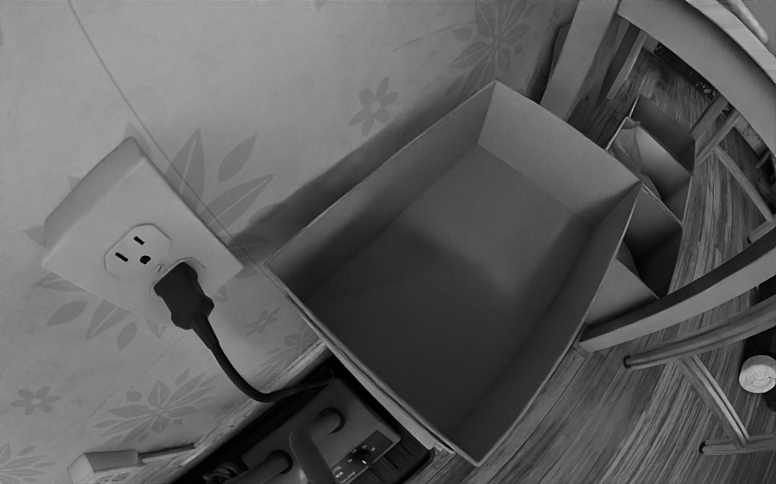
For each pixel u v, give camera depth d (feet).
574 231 1.087
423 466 1.834
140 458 0.981
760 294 1.942
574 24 0.866
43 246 0.331
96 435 0.711
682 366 1.483
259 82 0.498
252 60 0.454
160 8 0.276
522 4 0.891
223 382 1.281
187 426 1.310
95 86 0.279
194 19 0.327
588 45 0.886
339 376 2.233
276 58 0.485
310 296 1.004
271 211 0.782
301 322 1.494
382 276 1.031
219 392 1.326
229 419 1.687
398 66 0.733
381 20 0.578
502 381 0.798
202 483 1.767
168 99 0.389
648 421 1.827
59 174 0.304
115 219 0.345
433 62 0.820
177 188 0.516
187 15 0.314
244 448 1.954
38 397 0.422
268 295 1.067
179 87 0.390
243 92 0.488
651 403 1.902
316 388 2.191
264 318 1.164
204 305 0.476
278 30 0.443
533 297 0.977
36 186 0.276
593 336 2.053
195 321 0.458
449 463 1.904
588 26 0.826
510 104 1.019
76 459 0.659
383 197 0.936
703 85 4.308
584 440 1.864
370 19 0.557
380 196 0.916
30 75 0.183
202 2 0.315
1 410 0.301
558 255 1.044
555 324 0.757
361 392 2.174
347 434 1.764
